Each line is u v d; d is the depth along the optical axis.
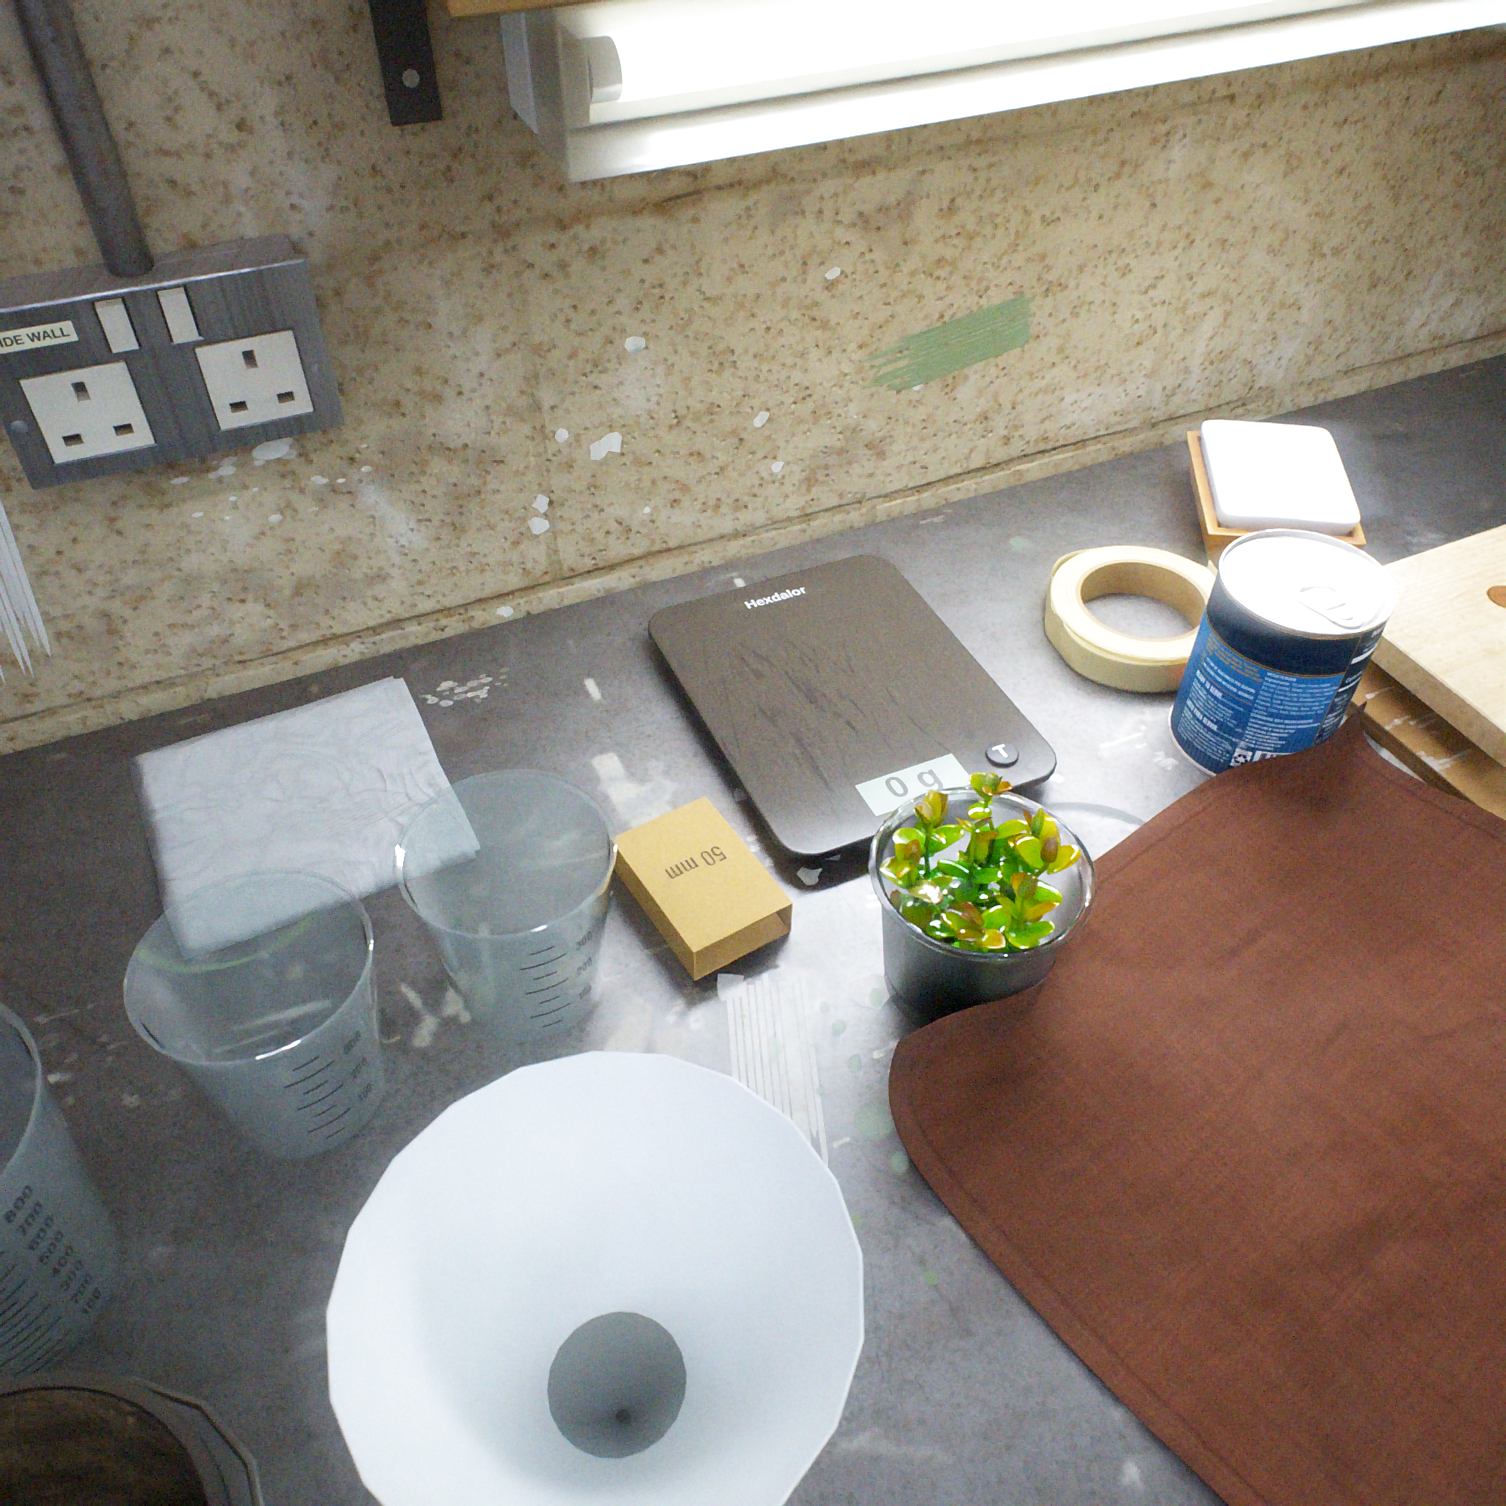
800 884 0.673
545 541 0.796
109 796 0.713
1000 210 0.775
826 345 0.787
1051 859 0.555
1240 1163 0.563
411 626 0.796
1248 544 0.699
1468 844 0.687
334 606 0.764
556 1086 0.433
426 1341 0.400
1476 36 0.839
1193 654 0.717
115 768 0.728
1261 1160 0.564
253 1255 0.535
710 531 0.845
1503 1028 0.612
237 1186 0.555
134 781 0.721
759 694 0.748
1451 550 0.789
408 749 0.734
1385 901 0.665
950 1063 0.582
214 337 0.596
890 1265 0.533
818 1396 0.369
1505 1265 0.533
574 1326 0.449
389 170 0.617
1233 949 0.643
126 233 0.567
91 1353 0.507
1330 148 0.850
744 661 0.768
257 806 0.702
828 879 0.675
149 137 0.568
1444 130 0.882
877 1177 0.560
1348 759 0.732
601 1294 0.451
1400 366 1.028
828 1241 0.398
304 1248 0.537
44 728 0.738
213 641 0.746
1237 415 0.986
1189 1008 0.618
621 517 0.808
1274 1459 0.481
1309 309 0.942
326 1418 0.491
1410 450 0.966
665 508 0.817
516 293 0.683
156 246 0.597
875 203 0.737
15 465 0.636
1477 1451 0.484
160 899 0.664
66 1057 0.599
